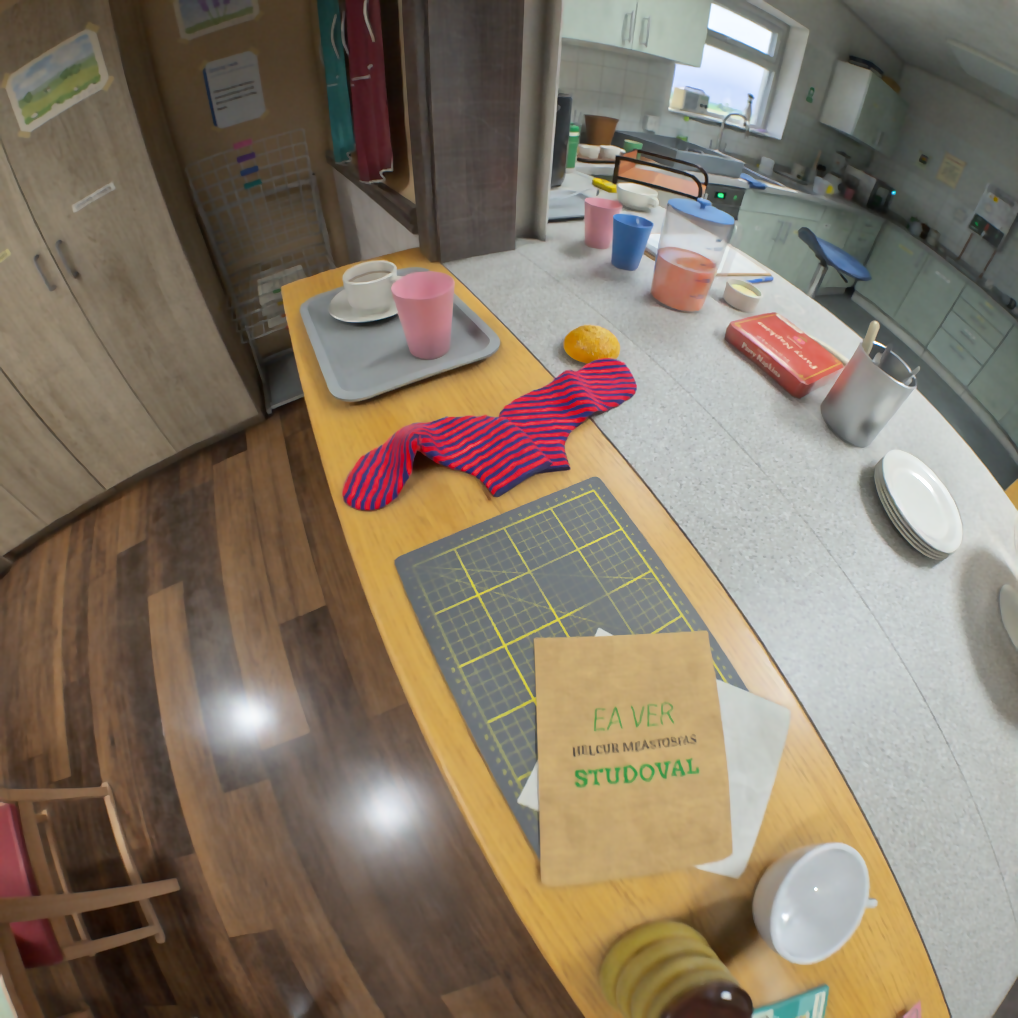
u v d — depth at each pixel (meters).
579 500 0.418
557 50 0.427
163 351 1.167
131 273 0.893
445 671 0.329
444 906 0.847
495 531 0.398
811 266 2.316
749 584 0.376
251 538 1.410
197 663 1.157
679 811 0.268
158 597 1.266
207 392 1.402
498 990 0.711
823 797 0.266
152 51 0.535
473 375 0.518
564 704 0.315
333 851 0.907
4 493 1.045
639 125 1.623
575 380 0.483
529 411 0.474
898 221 2.275
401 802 0.998
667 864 0.247
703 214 0.491
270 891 0.817
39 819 0.702
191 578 1.315
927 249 1.904
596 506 0.415
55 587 1.242
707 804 0.270
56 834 0.735
